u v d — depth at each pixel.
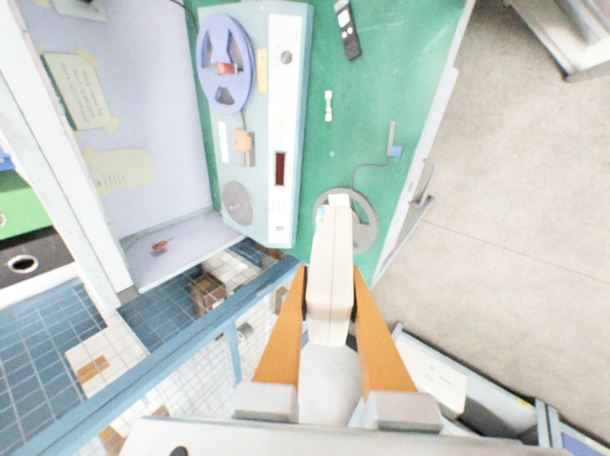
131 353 0.631
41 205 0.399
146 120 0.659
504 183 0.987
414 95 0.401
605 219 0.857
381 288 1.596
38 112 0.351
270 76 0.473
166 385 0.604
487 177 1.012
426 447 0.071
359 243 0.578
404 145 0.441
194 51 0.667
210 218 0.901
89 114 0.561
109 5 0.520
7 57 0.312
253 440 0.075
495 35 0.837
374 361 0.107
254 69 0.484
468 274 1.221
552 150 0.867
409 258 1.383
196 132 0.784
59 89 0.509
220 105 0.557
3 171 0.451
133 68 0.593
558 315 1.060
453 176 1.086
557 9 0.654
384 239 0.546
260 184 0.616
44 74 0.343
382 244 0.555
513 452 0.069
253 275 0.778
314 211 0.623
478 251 1.149
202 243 0.767
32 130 0.354
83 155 0.581
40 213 0.402
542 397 1.248
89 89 0.545
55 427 0.416
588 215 0.879
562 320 1.058
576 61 0.669
